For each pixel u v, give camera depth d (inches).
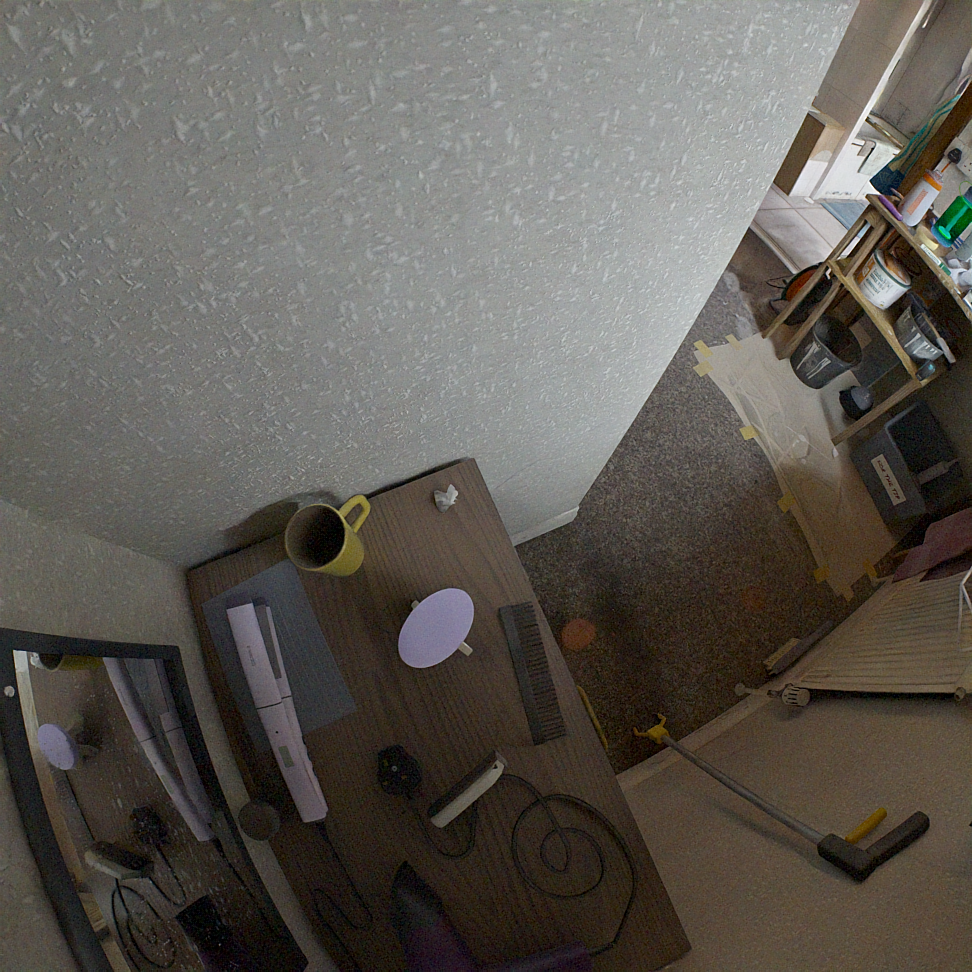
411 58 5.45
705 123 8.46
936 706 19.11
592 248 12.12
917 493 43.20
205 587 19.68
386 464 20.00
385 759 15.70
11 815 5.05
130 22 2.70
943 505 50.94
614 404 24.66
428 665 16.62
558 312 14.62
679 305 17.07
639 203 10.86
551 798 16.39
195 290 7.96
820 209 80.04
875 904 9.29
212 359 9.99
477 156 8.00
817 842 15.16
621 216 11.18
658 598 48.03
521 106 7.10
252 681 15.70
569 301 14.25
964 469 45.50
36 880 4.56
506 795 16.66
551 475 32.55
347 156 6.90
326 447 16.48
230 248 7.54
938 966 4.70
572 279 13.21
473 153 7.90
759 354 60.79
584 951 12.13
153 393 9.84
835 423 56.78
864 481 52.95
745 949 11.52
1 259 4.37
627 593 48.27
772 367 60.01
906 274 36.80
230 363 10.45
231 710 17.60
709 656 45.52
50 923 4.09
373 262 9.71
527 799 16.59
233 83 4.55
